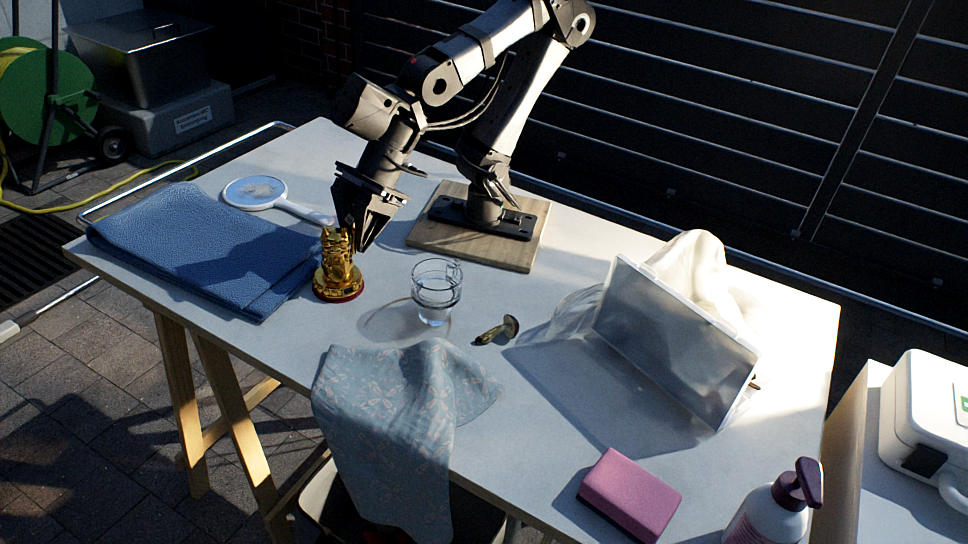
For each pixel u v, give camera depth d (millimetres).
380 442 751
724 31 2093
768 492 606
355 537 1432
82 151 2689
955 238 2053
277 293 905
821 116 2074
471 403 793
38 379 1711
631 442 768
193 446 1335
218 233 1001
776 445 783
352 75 817
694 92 2246
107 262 952
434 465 723
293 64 3417
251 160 1230
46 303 1910
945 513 700
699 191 2429
